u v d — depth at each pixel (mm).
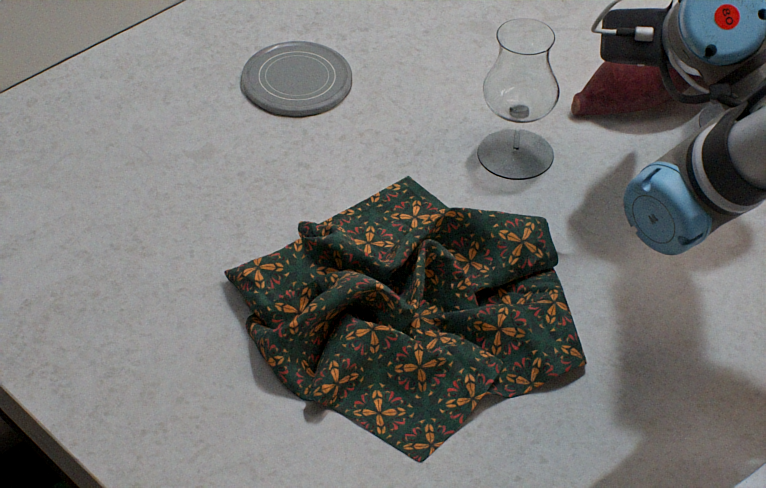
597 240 1693
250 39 1880
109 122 1791
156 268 1659
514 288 1636
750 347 1607
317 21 1901
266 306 1586
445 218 1645
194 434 1531
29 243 1678
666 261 1676
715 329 1620
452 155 1767
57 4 1809
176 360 1586
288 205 1717
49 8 1804
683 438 1537
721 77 1442
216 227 1696
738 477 1510
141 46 1870
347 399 1555
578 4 1928
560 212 1717
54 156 1757
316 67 1839
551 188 1738
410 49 1873
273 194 1727
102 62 1852
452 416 1542
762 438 1538
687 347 1606
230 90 1826
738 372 1587
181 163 1753
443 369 1554
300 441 1528
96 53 1861
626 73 1768
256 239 1686
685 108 1819
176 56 1860
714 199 1353
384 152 1768
